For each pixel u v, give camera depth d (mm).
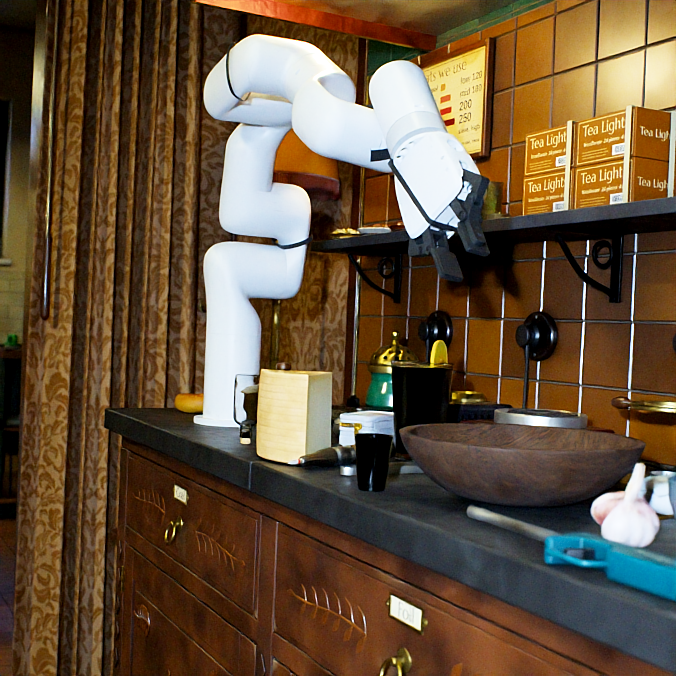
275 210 1622
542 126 1593
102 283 2532
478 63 1737
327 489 1046
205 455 1371
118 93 2507
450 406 1463
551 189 1410
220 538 1386
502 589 773
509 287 1655
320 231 2339
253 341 1646
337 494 1023
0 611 3440
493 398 1684
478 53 1738
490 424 1133
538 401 1584
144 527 1706
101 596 2532
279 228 1641
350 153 1231
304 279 2405
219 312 1631
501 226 1445
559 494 924
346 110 1211
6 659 2964
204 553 1440
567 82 1541
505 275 1670
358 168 2160
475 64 1745
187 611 1506
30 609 2536
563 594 710
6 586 3759
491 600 833
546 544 741
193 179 2621
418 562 882
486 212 1553
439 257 1086
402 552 906
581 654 734
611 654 706
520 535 845
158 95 2604
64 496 2472
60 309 2489
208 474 1441
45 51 2540
